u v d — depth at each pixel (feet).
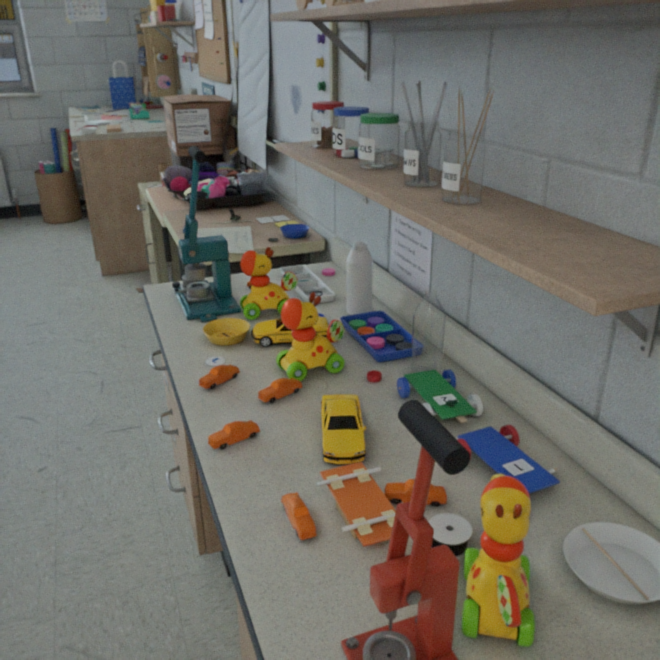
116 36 17.060
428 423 1.997
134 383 9.230
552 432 3.667
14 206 17.730
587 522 3.086
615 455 3.218
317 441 3.724
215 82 11.327
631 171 3.008
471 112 4.148
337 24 5.943
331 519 3.122
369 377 4.347
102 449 7.756
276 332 4.821
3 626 5.432
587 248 2.895
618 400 3.315
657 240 2.930
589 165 3.268
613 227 3.166
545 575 2.786
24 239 15.912
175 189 9.412
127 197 12.972
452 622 2.328
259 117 8.372
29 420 8.361
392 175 4.443
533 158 3.650
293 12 4.853
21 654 5.184
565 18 3.258
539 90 3.513
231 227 7.546
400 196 3.863
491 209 3.556
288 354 4.393
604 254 2.814
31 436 8.024
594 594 2.690
